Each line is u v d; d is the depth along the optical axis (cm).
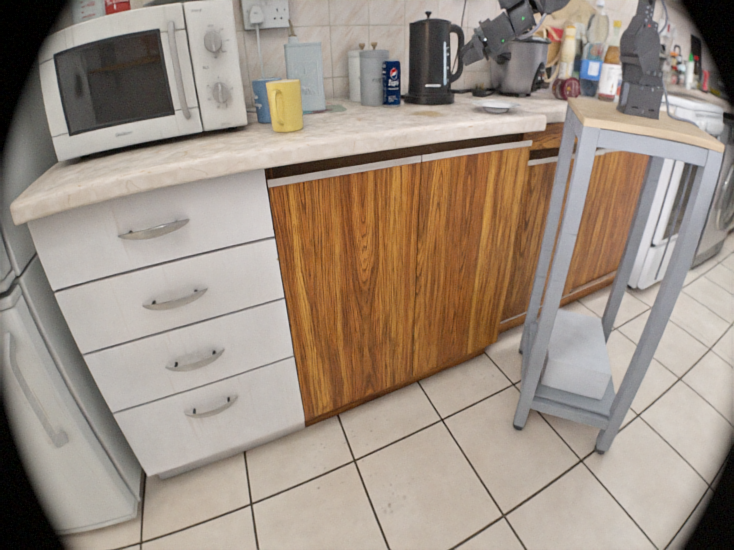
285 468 107.0
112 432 86.9
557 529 88.7
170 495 98.5
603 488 96.5
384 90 103.9
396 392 130.4
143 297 72.7
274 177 78.6
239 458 109.6
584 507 92.7
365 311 100.8
